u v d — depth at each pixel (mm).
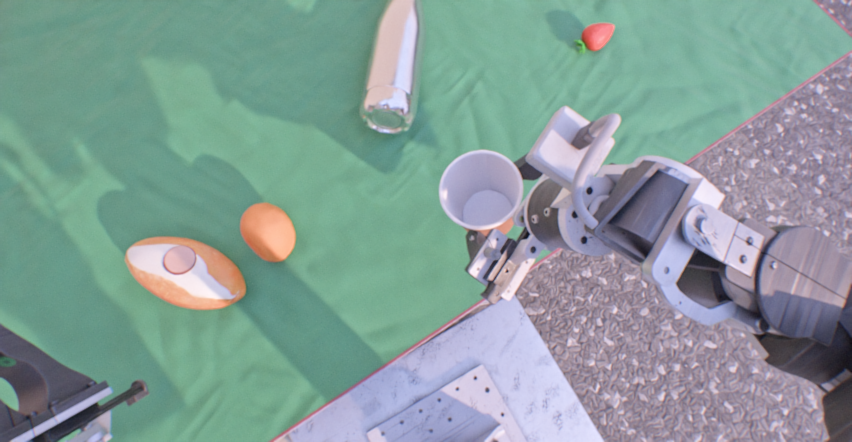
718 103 705
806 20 753
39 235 621
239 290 574
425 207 646
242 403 569
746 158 1535
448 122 684
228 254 621
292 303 605
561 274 1409
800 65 728
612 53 725
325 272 617
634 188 296
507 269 415
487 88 702
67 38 708
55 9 722
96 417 350
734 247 282
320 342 592
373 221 639
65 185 642
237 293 570
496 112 691
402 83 613
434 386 861
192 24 720
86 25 715
